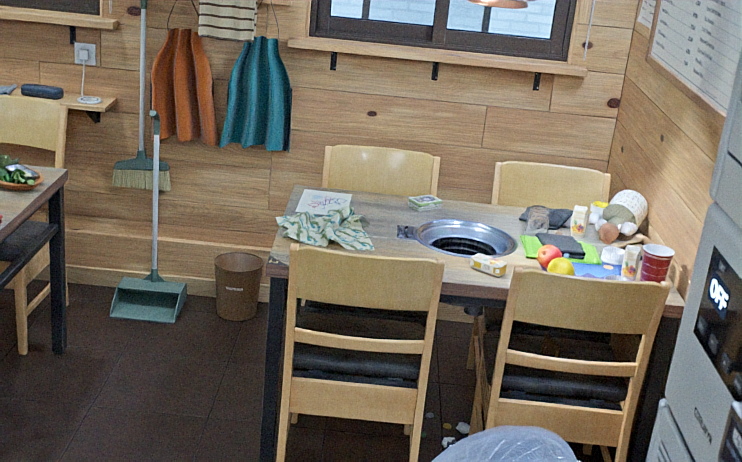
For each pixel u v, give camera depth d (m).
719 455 1.442
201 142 4.037
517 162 3.593
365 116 3.972
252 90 3.847
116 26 3.858
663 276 2.870
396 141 4.004
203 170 4.079
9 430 3.163
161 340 3.824
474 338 3.736
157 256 4.188
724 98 2.668
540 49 3.878
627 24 3.803
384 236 3.104
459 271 2.892
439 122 3.969
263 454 3.043
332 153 3.578
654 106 3.404
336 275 2.658
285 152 4.038
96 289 4.196
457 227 3.286
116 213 4.162
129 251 4.184
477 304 2.843
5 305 3.979
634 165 3.590
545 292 2.651
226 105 3.977
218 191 4.110
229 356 3.755
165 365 3.646
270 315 2.873
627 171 3.682
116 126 4.027
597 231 3.334
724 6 2.743
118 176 4.064
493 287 2.810
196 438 3.219
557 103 3.923
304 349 2.984
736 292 1.643
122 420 3.277
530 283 2.647
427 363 2.824
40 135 3.790
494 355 3.066
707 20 2.879
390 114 3.965
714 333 1.726
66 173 3.417
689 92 2.943
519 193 3.603
